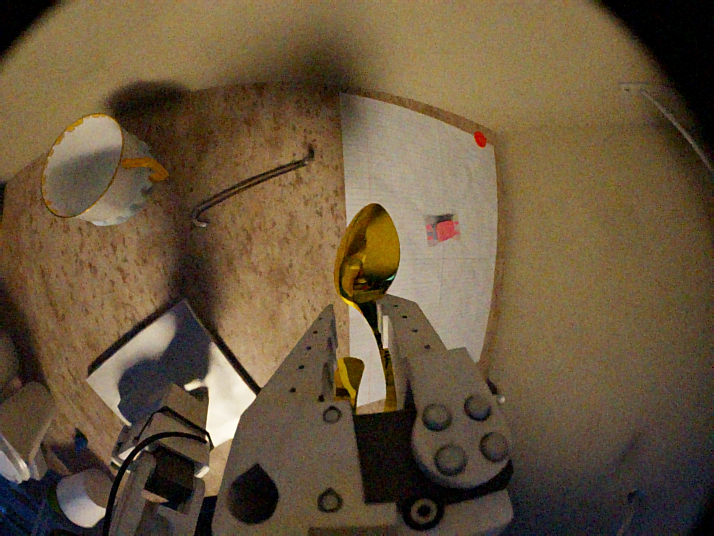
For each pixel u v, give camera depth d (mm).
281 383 73
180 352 218
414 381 53
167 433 124
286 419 54
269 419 55
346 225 250
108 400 198
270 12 65
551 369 319
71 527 198
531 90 120
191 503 116
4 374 101
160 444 127
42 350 154
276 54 119
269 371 275
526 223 310
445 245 305
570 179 198
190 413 181
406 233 278
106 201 103
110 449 224
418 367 56
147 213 174
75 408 190
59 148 64
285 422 54
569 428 275
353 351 307
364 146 223
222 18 59
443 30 77
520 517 363
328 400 77
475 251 331
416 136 237
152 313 206
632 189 104
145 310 202
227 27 70
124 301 190
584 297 238
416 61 132
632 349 158
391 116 218
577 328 259
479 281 355
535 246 307
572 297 260
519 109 173
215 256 214
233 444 54
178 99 139
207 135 168
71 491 154
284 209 222
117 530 66
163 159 161
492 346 435
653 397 113
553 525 258
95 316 180
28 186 90
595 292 216
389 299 106
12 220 90
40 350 152
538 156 232
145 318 205
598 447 205
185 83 124
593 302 223
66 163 81
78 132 70
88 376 182
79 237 148
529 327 358
